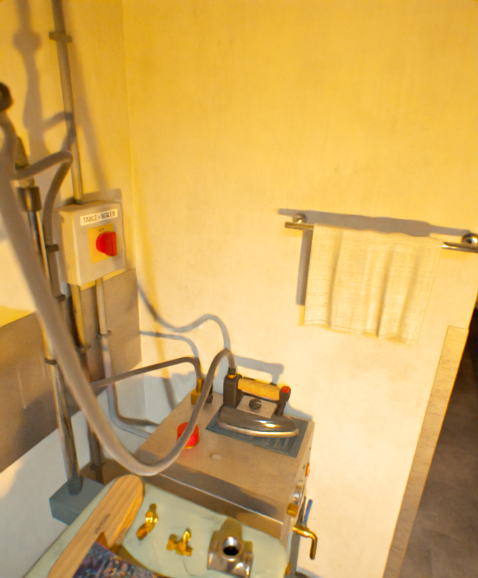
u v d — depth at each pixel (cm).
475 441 225.9
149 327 122.3
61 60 77.6
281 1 79.4
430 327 88.7
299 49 80.9
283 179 91.0
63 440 80.8
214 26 86.0
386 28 74.0
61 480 101.5
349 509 114.8
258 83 86.3
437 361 90.6
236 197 97.0
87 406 39.4
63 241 83.5
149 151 102.3
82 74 85.2
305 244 94.0
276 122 87.5
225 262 104.2
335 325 87.5
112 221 91.9
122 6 92.5
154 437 97.8
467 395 267.8
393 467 104.3
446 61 72.1
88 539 67.8
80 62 84.2
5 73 69.6
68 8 79.2
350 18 75.7
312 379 105.3
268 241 97.5
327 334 99.3
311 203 90.3
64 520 85.9
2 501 85.2
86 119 88.5
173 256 110.1
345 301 84.5
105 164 96.6
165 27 90.3
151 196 106.6
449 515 179.6
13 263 77.6
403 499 106.1
